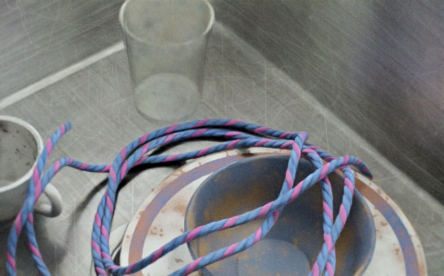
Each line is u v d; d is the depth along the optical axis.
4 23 0.701
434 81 0.643
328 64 0.728
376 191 0.674
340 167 0.642
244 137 0.723
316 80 0.749
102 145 0.719
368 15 0.668
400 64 0.663
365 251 0.595
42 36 0.735
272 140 0.677
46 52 0.747
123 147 0.706
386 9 0.651
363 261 0.585
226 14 0.808
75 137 0.723
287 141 0.665
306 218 0.653
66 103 0.748
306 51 0.743
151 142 0.710
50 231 0.661
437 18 0.616
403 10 0.638
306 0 0.716
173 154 0.707
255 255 0.642
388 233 0.652
